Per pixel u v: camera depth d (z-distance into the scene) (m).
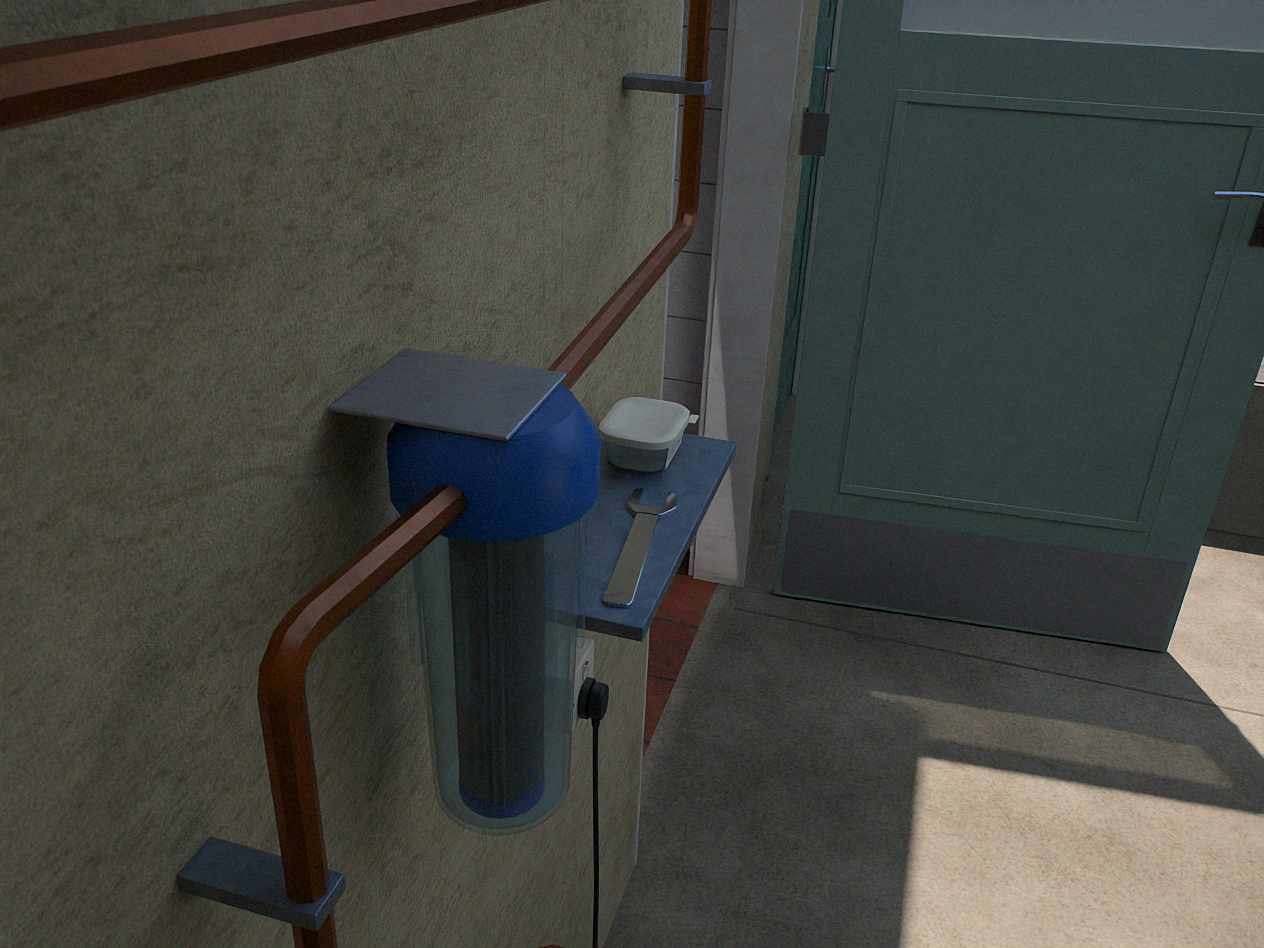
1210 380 2.183
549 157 0.940
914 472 2.401
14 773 0.466
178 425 0.530
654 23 1.168
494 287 0.873
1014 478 2.360
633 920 1.795
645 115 1.194
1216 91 1.954
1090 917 1.836
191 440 0.541
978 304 2.208
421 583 0.834
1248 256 2.066
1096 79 1.984
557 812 1.336
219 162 0.526
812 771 2.111
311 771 0.544
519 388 0.689
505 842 1.153
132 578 0.517
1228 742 2.229
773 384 2.562
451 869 1.007
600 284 1.141
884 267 2.213
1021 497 2.377
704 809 2.014
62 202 0.438
